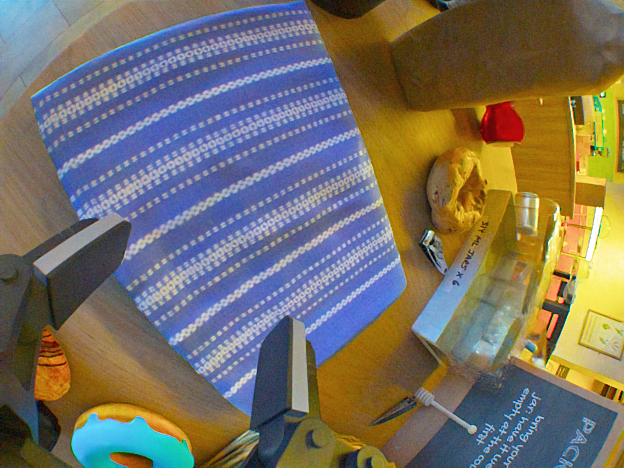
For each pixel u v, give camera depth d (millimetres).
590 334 1399
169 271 105
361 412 235
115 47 71
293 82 117
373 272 171
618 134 1420
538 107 1141
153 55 77
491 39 88
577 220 2254
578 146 1197
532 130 1320
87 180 73
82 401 89
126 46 68
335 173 140
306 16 107
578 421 135
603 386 1955
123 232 61
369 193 154
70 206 80
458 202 202
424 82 150
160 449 91
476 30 92
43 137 54
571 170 1203
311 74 120
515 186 355
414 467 248
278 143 121
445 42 114
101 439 71
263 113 114
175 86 88
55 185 73
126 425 86
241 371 129
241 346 129
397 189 186
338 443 50
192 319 111
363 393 226
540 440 161
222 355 121
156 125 89
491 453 197
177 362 124
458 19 96
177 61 84
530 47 72
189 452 110
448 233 211
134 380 110
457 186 184
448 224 203
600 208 1247
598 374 1084
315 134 130
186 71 88
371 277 171
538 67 76
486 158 267
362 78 150
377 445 292
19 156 56
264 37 102
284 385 56
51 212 74
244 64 102
